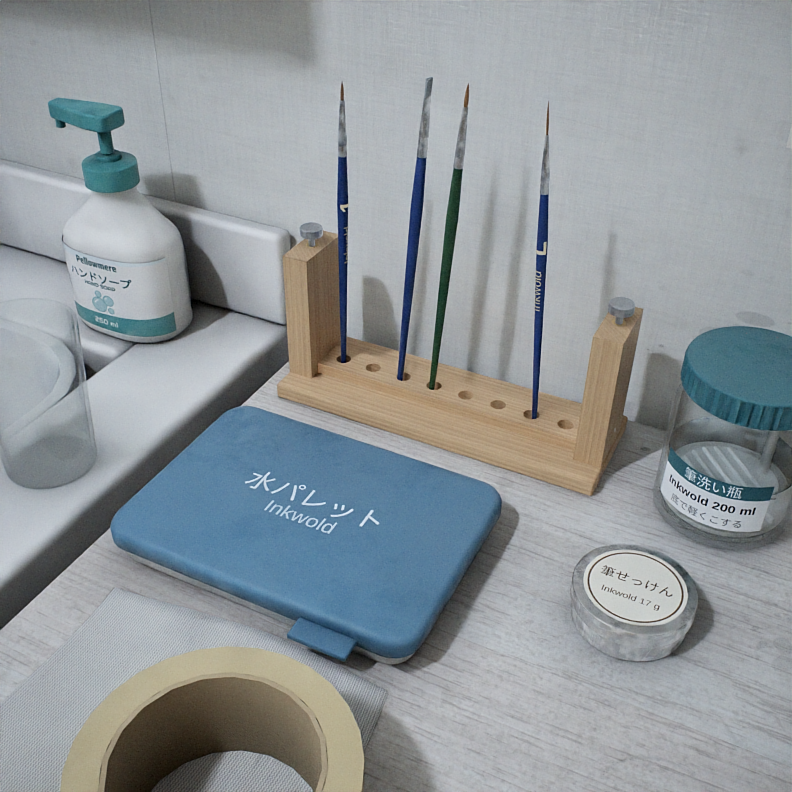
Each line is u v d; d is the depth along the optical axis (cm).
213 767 39.4
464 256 59.1
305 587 44.2
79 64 64.6
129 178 59.9
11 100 69.3
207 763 39.5
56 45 64.7
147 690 36.4
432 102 54.5
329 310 59.7
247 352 64.2
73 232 61.9
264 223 64.9
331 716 35.8
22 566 48.8
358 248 62.4
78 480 53.6
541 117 52.1
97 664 43.4
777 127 47.0
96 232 61.1
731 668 43.9
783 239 49.8
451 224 52.0
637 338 52.6
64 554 51.5
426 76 53.8
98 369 65.6
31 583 49.7
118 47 62.4
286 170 61.7
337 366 60.0
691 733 41.1
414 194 51.9
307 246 56.8
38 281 71.4
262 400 59.9
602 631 43.5
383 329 65.2
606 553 46.7
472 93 53.1
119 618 45.6
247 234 63.6
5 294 69.8
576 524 51.4
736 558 49.6
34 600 46.5
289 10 55.4
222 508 48.4
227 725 38.8
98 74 64.4
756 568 49.0
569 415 56.3
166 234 61.8
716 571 48.8
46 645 44.3
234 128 61.7
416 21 52.3
